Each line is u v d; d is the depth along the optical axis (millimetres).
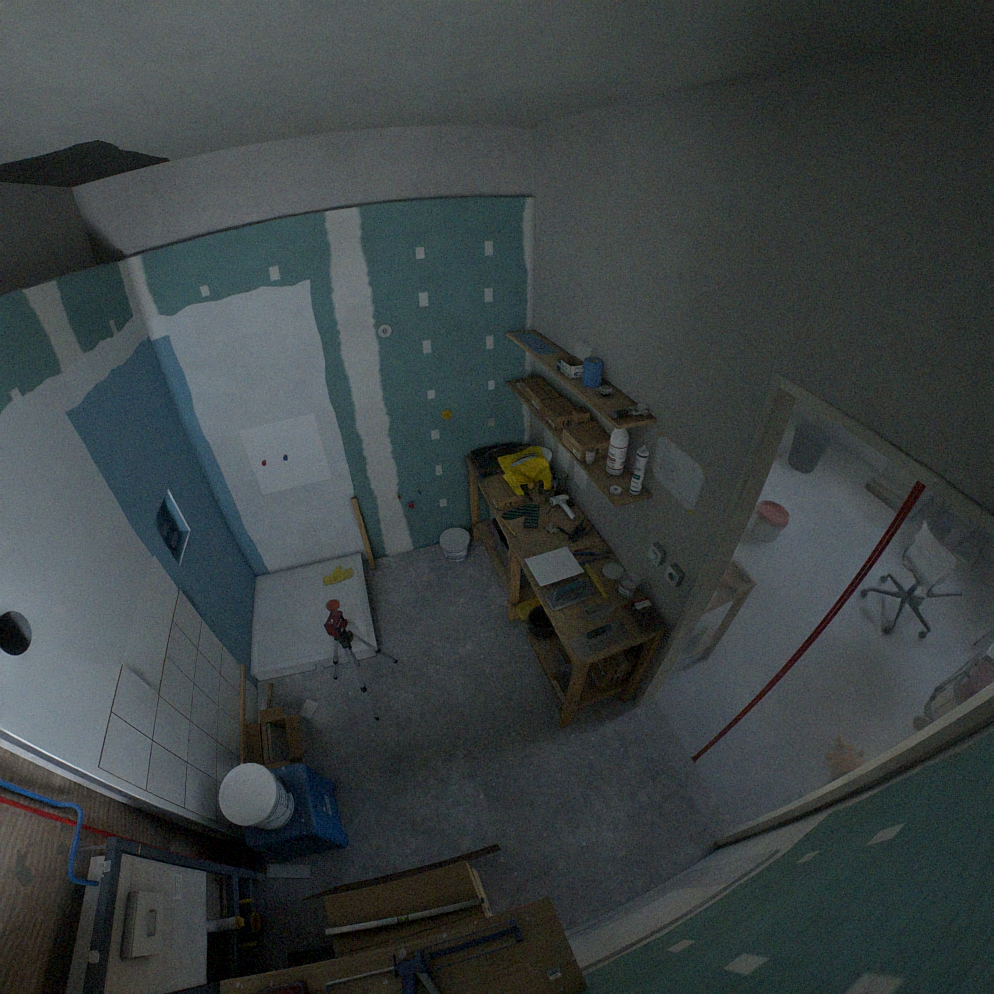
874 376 778
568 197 1821
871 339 759
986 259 474
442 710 2373
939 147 472
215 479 2442
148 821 1132
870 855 487
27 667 738
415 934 1050
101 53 446
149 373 1779
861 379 815
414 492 3092
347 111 1274
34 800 720
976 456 583
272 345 2124
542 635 2510
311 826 1461
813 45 531
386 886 1182
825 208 749
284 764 1850
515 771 2076
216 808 1380
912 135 505
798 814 1145
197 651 1762
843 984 249
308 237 1854
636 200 1394
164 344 1852
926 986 185
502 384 2816
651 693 2285
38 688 753
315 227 1836
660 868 1599
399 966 613
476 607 2993
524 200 2108
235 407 2239
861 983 235
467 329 2500
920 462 712
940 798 478
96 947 593
